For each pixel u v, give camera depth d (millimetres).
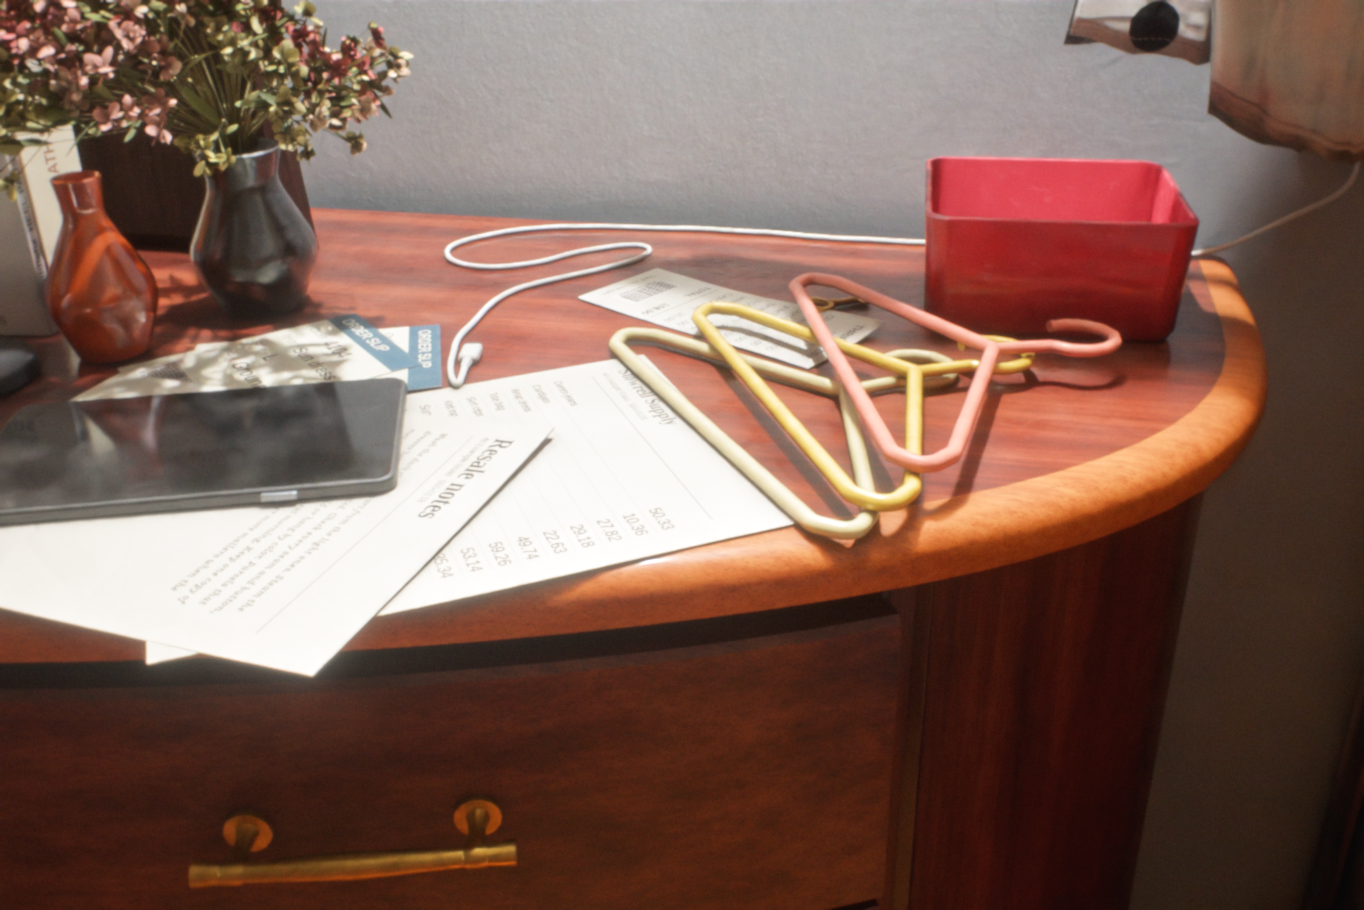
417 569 548
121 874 600
